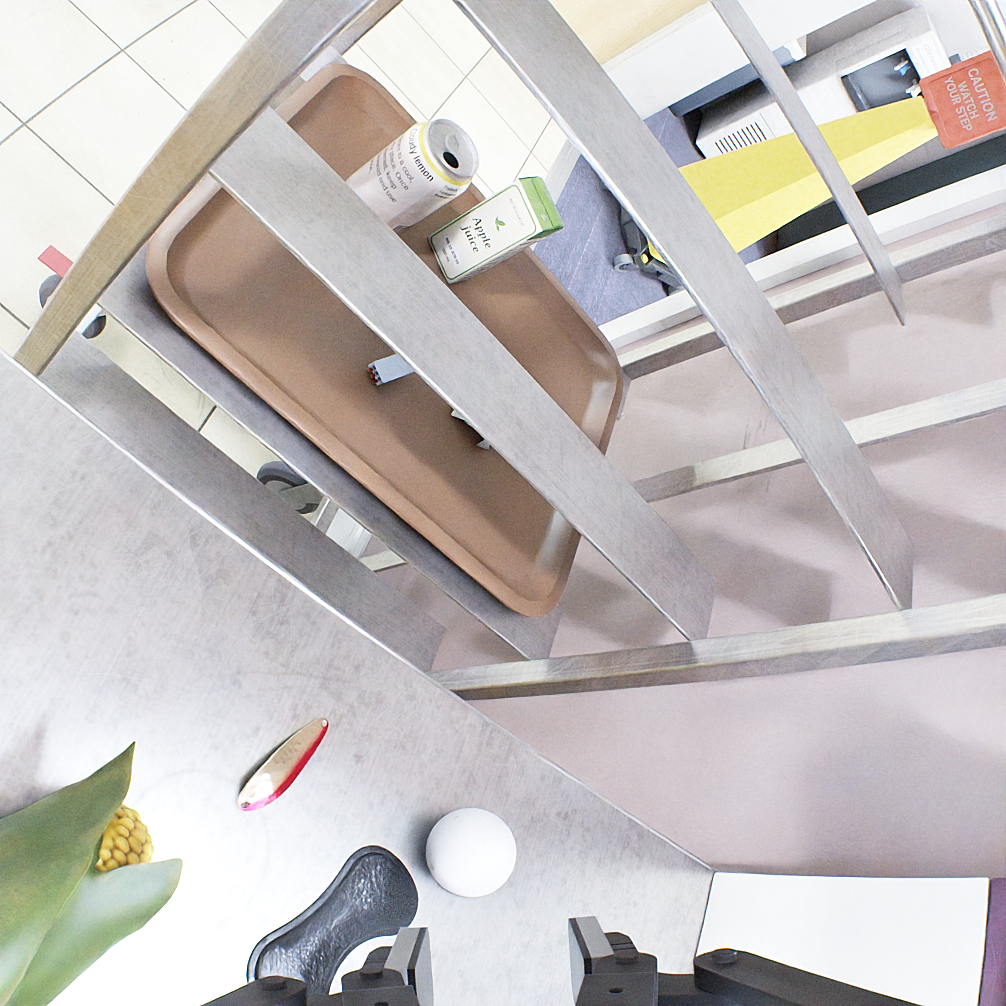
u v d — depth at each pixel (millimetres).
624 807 695
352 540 1387
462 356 476
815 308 765
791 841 568
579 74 319
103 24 1306
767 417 886
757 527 796
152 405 668
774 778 612
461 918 379
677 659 595
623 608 858
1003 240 628
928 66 2540
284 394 550
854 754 577
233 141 327
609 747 751
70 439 289
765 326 403
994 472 633
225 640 322
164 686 299
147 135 1353
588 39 2411
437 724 395
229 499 709
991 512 614
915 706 565
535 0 308
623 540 559
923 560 636
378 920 339
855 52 2709
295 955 306
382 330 433
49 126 1207
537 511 751
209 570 323
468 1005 370
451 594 658
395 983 140
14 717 254
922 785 523
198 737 304
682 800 659
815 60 2902
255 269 571
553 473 517
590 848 458
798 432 405
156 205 364
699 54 2270
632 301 2506
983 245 641
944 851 482
